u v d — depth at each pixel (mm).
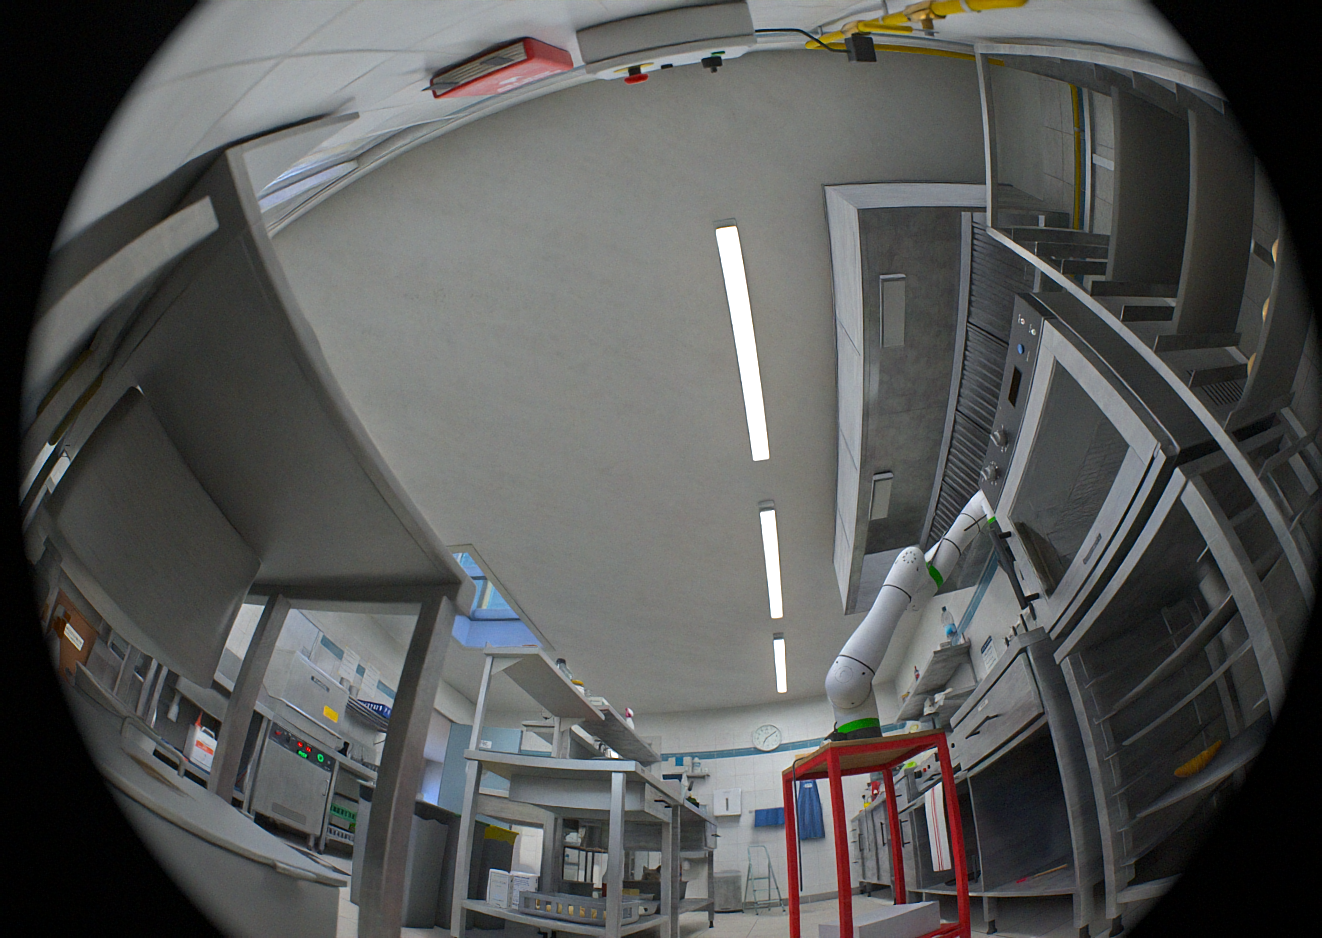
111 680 993
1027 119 1170
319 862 313
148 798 112
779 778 4263
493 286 1980
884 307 1886
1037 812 938
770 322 2104
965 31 610
